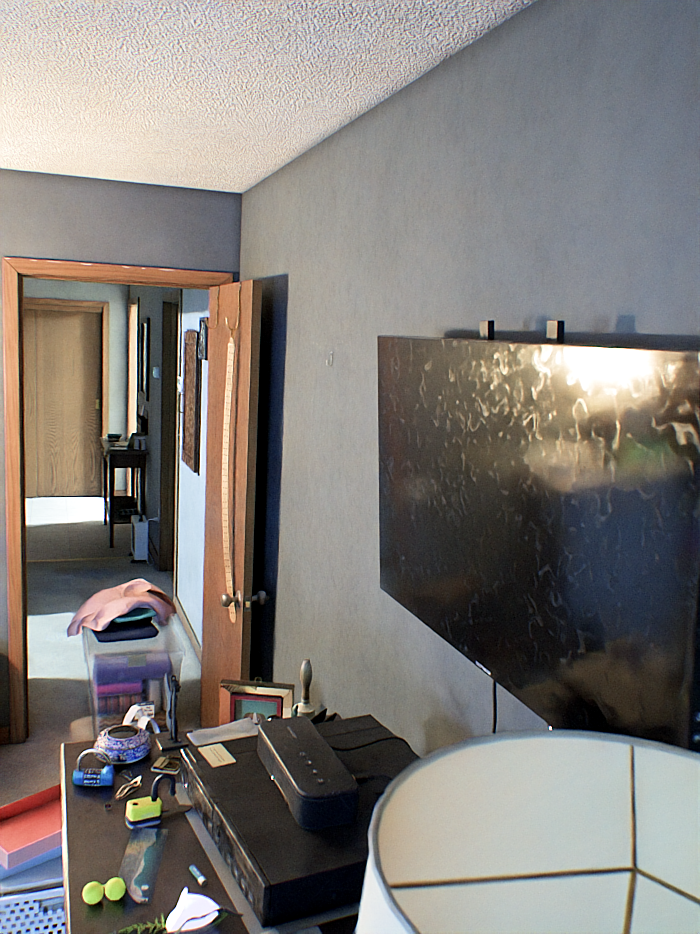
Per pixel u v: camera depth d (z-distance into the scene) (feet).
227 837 4.292
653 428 3.285
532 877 1.518
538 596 4.191
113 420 29.397
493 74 5.197
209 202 11.854
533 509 4.173
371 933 1.474
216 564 11.710
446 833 2.014
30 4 5.173
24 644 12.034
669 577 3.263
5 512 11.646
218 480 11.523
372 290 7.174
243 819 4.369
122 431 29.562
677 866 2.045
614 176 4.094
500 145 5.124
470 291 5.505
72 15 5.326
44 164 10.488
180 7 5.106
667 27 3.732
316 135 8.241
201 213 11.843
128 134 8.602
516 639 4.433
